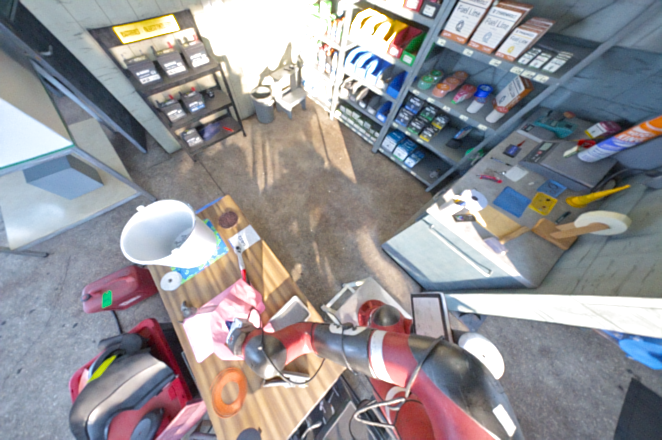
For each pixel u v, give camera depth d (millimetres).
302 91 2720
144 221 878
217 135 2464
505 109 1446
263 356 458
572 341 1598
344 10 2232
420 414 418
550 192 1165
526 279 943
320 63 2429
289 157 2483
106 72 1695
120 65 1687
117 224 2038
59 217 1818
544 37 1374
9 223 1789
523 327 1629
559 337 1606
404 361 335
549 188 1178
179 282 970
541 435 1365
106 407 1072
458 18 1330
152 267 1010
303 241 1957
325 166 2416
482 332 1606
